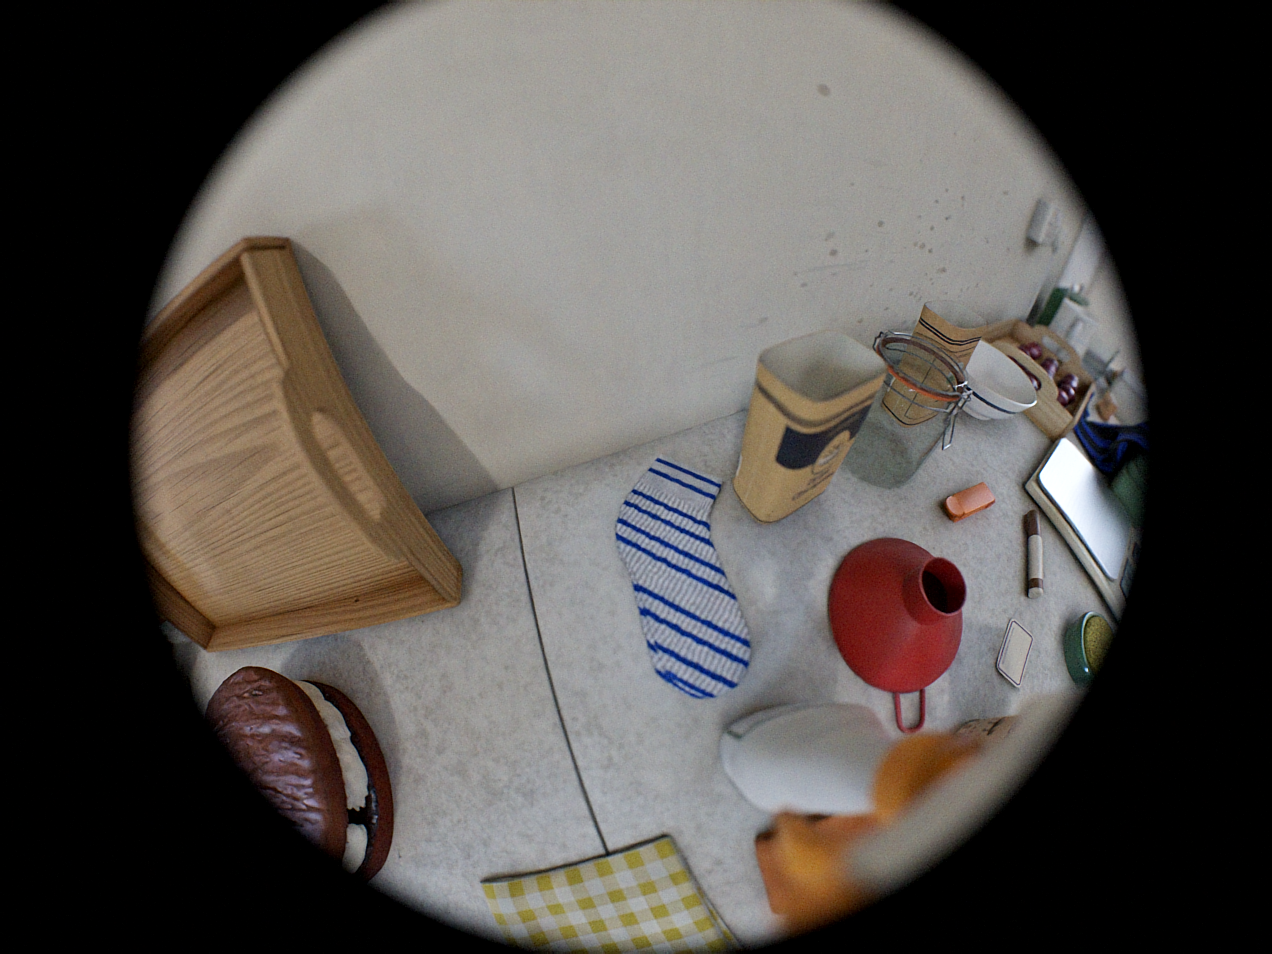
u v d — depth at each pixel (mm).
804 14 101
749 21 107
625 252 216
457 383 240
